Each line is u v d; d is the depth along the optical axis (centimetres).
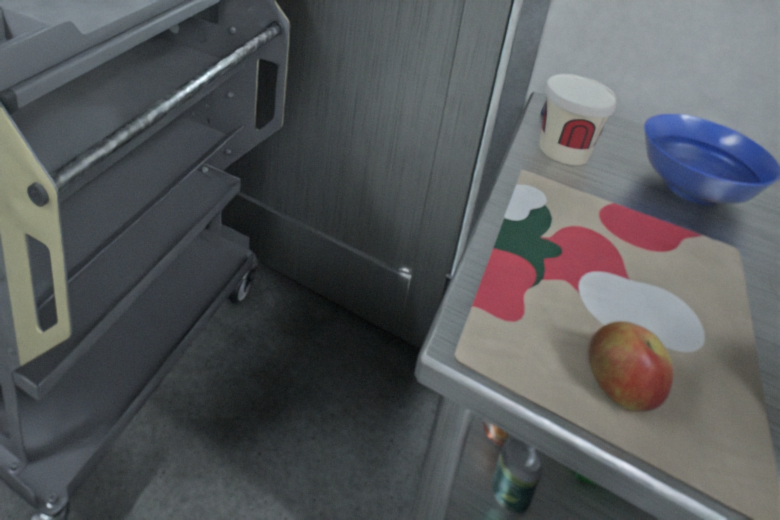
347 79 141.7
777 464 53.0
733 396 58.3
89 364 132.1
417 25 128.0
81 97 123.8
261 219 170.4
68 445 116.5
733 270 73.6
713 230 80.5
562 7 110.1
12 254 88.4
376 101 139.3
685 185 82.8
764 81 97.0
